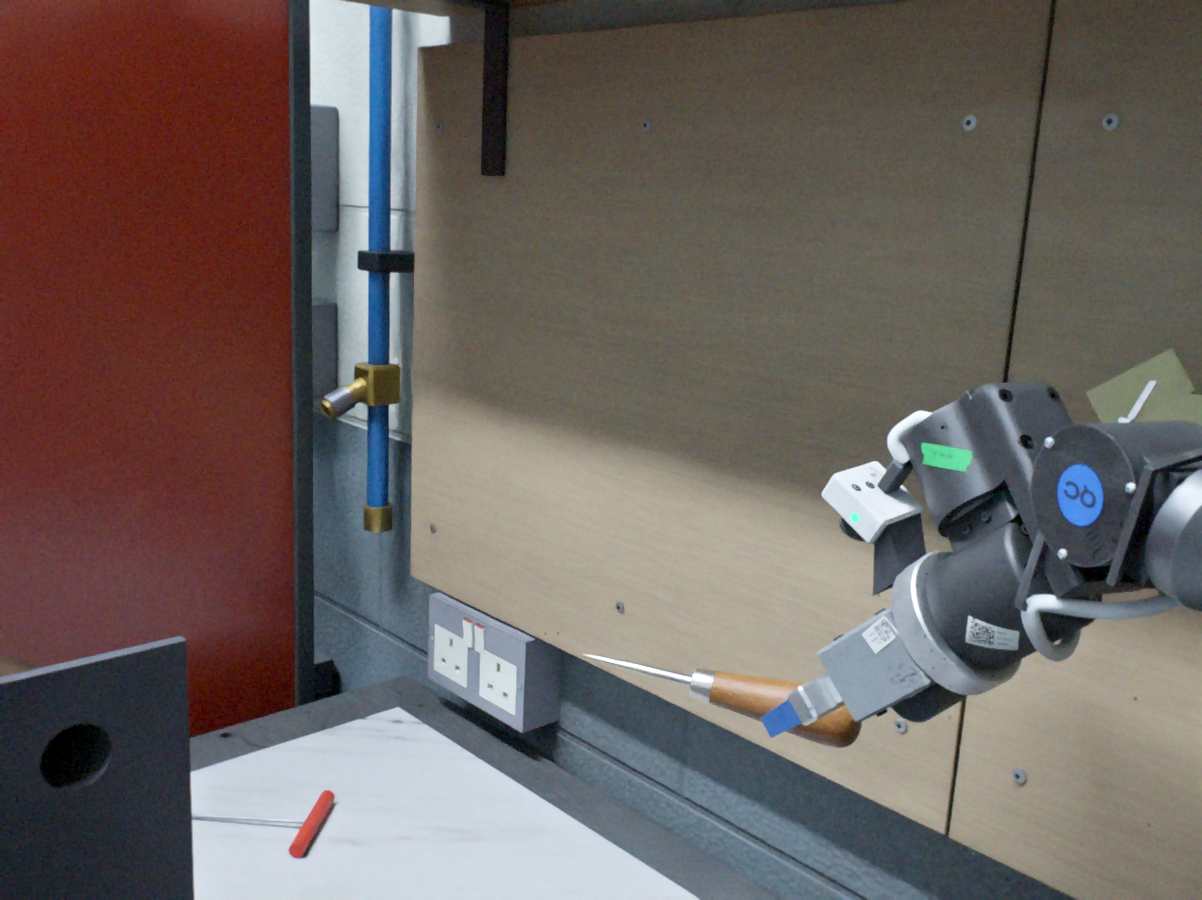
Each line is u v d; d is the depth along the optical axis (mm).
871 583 735
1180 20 563
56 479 989
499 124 947
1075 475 443
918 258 683
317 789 962
